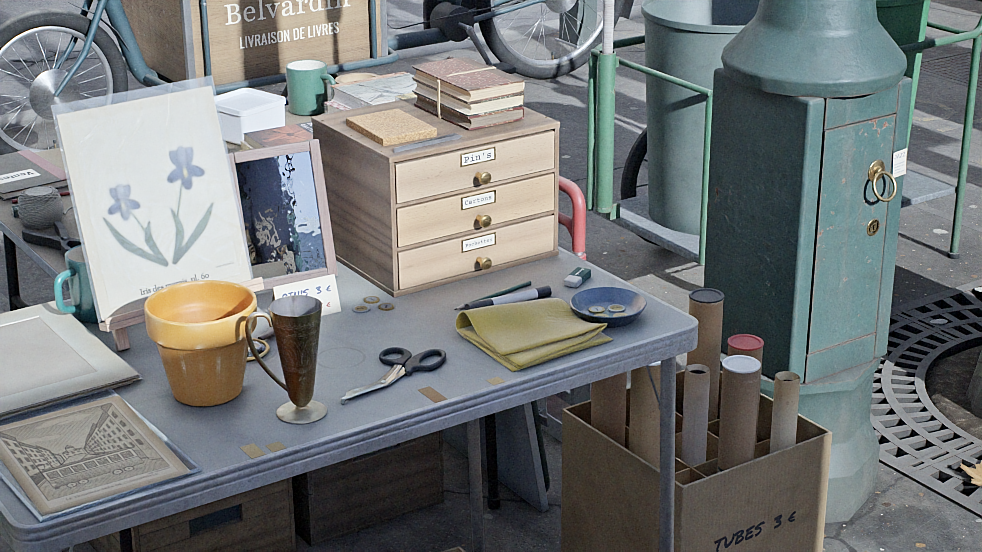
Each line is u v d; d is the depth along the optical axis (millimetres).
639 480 2718
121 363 2191
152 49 5189
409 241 2405
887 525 3190
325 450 2024
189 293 2152
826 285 3031
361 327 2327
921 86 5981
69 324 2310
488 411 2154
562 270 2517
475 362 2219
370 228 2439
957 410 3639
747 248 3079
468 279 2486
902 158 3034
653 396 2713
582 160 5230
